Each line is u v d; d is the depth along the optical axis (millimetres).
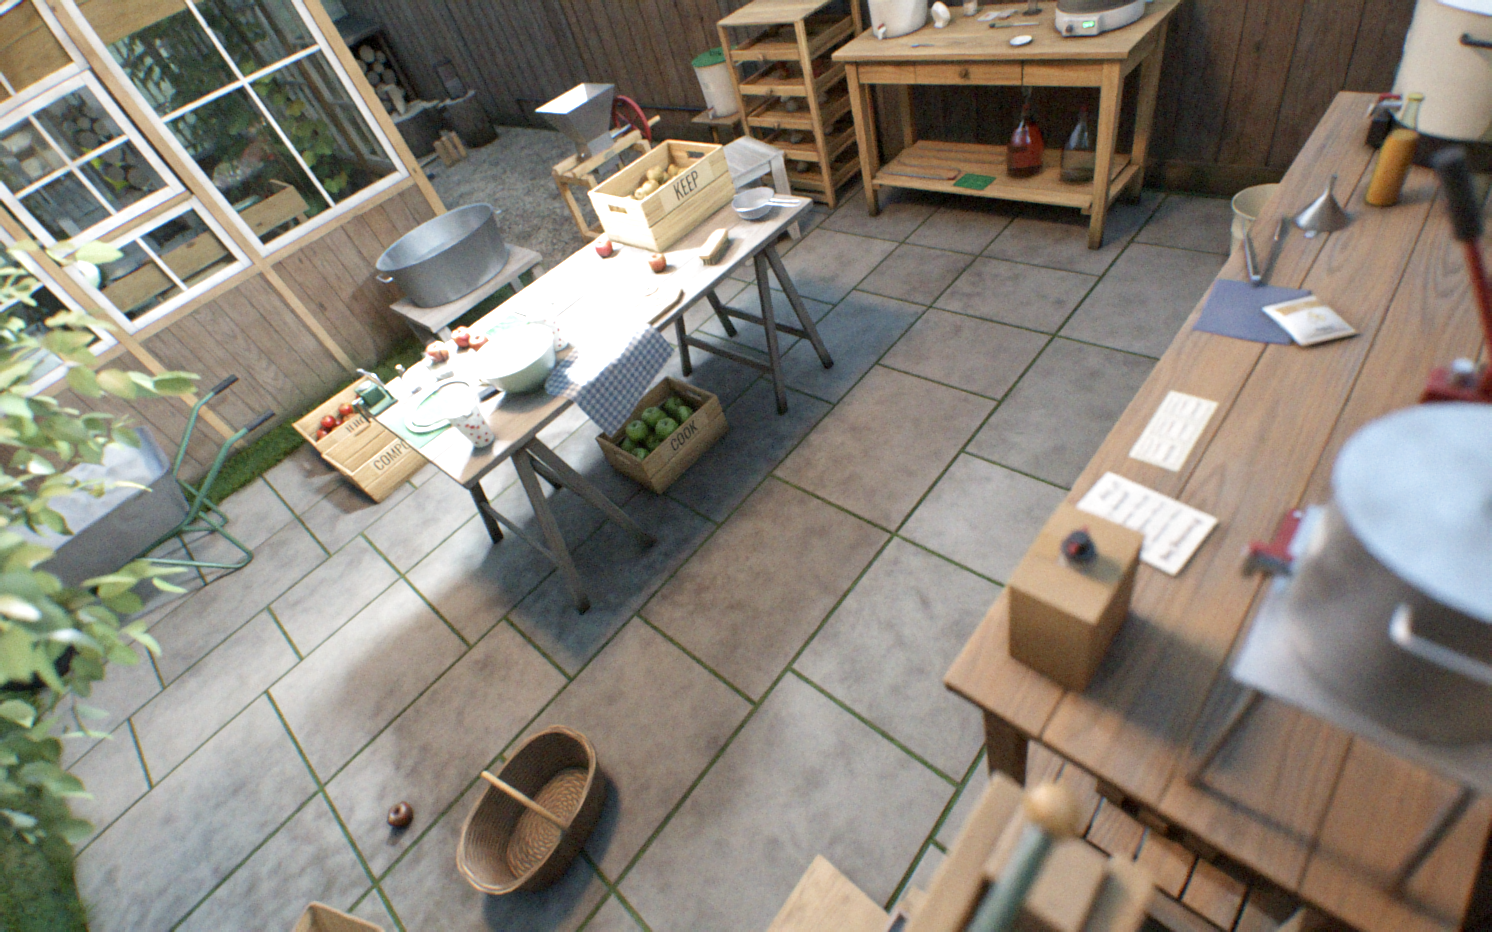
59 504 2972
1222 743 819
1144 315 2808
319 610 2836
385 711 2399
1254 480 1199
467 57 6766
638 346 2169
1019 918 715
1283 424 1262
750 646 2211
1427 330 1325
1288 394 1305
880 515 2441
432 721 2322
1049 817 539
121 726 2664
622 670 2269
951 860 714
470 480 1904
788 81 3905
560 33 5594
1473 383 787
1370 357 1316
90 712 1322
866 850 1731
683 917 1733
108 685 2843
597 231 4427
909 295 3315
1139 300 2877
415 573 2842
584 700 2228
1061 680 1038
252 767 2378
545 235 4937
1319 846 835
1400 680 595
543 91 6312
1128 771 943
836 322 3316
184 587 3163
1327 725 921
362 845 2081
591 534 2747
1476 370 1214
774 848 1787
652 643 2312
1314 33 2634
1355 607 599
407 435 2120
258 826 2214
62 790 1306
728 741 2018
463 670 2436
